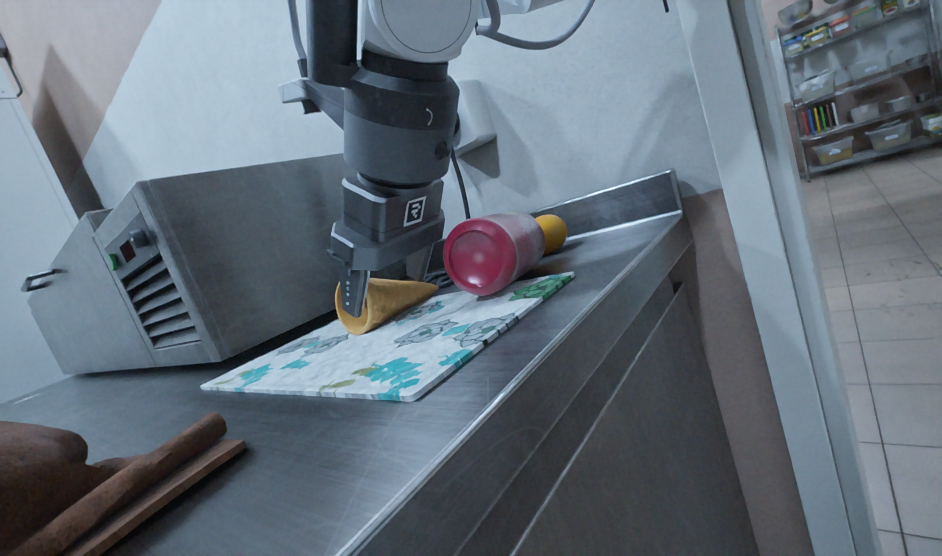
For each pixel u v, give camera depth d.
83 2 1.215
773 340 0.470
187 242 0.482
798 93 5.123
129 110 1.275
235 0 0.827
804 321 0.456
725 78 0.419
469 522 0.163
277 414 0.272
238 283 0.516
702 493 0.432
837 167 5.132
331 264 0.614
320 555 0.128
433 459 0.158
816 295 0.442
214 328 0.489
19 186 1.413
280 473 0.190
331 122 0.783
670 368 0.420
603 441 0.294
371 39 0.281
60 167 1.892
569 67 0.511
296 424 0.243
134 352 0.706
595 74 0.497
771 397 0.502
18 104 1.442
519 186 0.603
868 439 1.254
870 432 1.276
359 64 0.314
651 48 0.457
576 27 0.387
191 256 0.483
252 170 0.550
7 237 1.374
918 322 1.712
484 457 0.175
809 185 4.807
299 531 0.143
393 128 0.309
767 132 0.422
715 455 0.487
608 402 0.310
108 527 0.185
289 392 0.305
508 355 0.234
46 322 1.173
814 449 0.482
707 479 0.451
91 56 1.306
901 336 1.663
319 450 0.199
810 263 0.436
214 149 1.060
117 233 0.550
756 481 0.545
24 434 0.205
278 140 0.895
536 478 0.232
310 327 0.597
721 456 0.504
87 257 0.680
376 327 0.417
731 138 0.432
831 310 2.029
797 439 0.489
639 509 0.319
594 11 0.476
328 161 0.637
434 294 0.511
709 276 0.498
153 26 1.036
